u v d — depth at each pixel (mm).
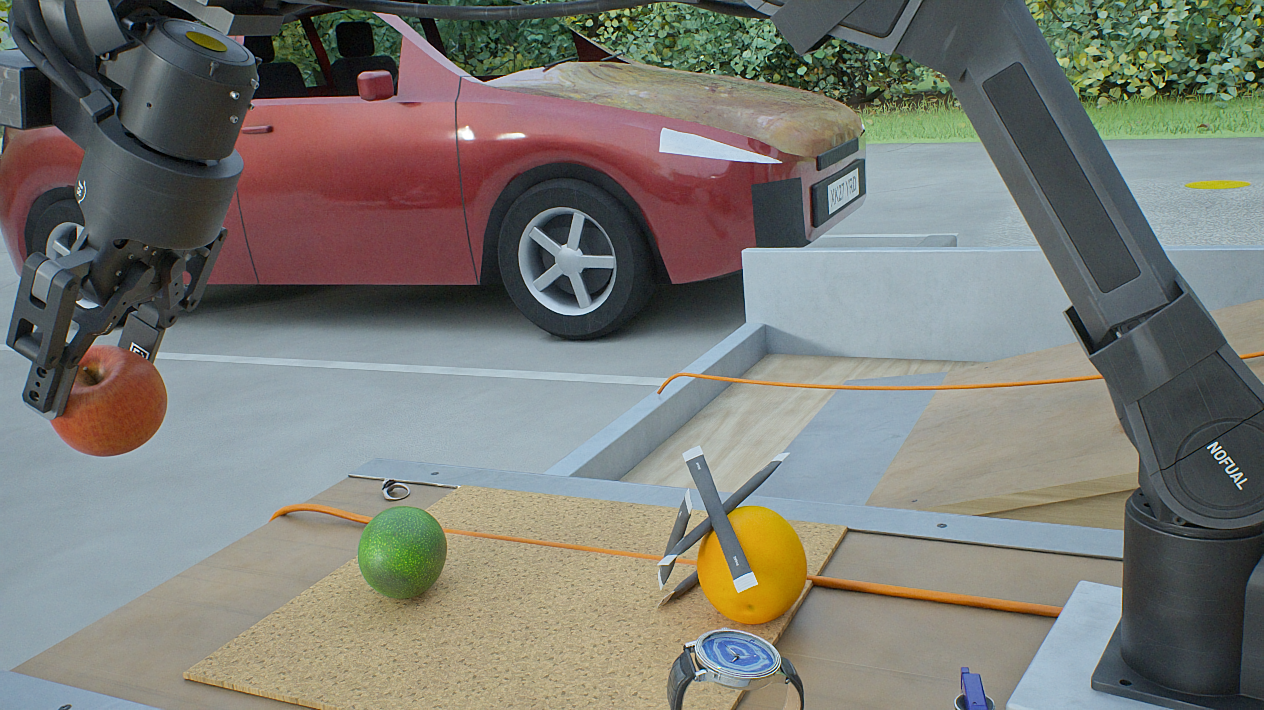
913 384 1783
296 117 4393
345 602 712
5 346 5000
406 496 889
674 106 4052
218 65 541
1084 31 10608
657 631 641
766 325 2092
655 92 4262
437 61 4170
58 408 603
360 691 607
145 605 743
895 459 1462
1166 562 498
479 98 4073
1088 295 476
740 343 1975
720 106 4131
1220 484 466
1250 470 462
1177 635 503
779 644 623
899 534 740
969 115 473
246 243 4648
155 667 661
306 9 5939
